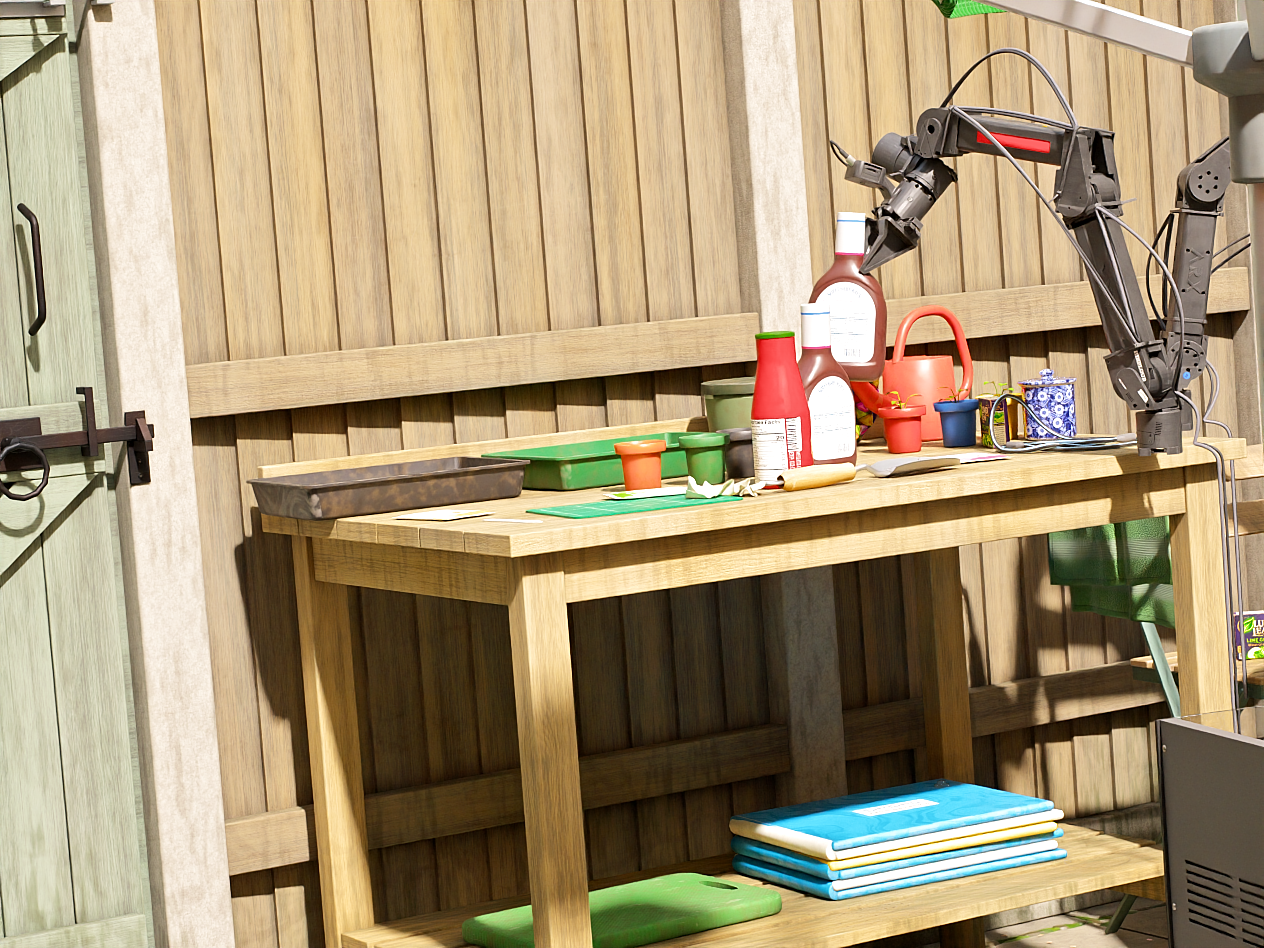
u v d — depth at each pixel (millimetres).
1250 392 5426
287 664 4511
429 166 4613
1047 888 4374
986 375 5159
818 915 4314
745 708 4929
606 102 4763
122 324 4303
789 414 4149
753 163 4844
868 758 5063
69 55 4310
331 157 4519
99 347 4345
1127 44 2335
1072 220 4285
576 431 4663
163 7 4379
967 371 4927
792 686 4909
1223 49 2283
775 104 4860
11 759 4273
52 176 4280
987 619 5170
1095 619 5301
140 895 4378
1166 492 4396
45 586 4298
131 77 4300
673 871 4670
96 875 4343
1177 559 4442
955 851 4475
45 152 4274
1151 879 4580
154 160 4321
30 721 4286
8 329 4253
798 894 4448
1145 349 4241
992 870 4497
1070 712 5219
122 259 4301
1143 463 4328
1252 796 3320
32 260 4268
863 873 4400
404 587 4147
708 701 4894
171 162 4391
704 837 4893
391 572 4175
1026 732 5231
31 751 4288
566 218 4732
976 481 4176
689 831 4874
